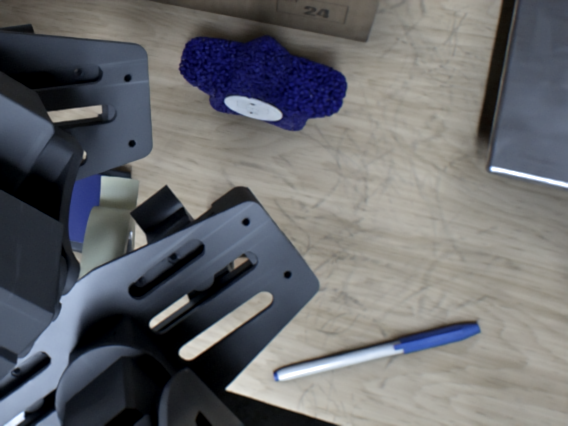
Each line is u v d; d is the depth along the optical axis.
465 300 0.644
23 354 0.220
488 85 0.686
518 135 0.618
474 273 0.648
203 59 0.663
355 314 0.656
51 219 0.225
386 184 0.680
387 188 0.679
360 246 0.670
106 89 0.319
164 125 0.729
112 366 0.290
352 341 0.651
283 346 0.660
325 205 0.684
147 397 0.274
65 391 0.294
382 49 0.711
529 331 0.630
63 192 0.250
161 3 0.762
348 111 0.702
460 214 0.662
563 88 0.622
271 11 0.709
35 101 0.263
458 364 0.632
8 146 0.247
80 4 0.778
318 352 0.654
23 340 0.206
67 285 0.217
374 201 0.678
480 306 0.641
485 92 0.685
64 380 0.294
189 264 0.322
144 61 0.318
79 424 0.273
